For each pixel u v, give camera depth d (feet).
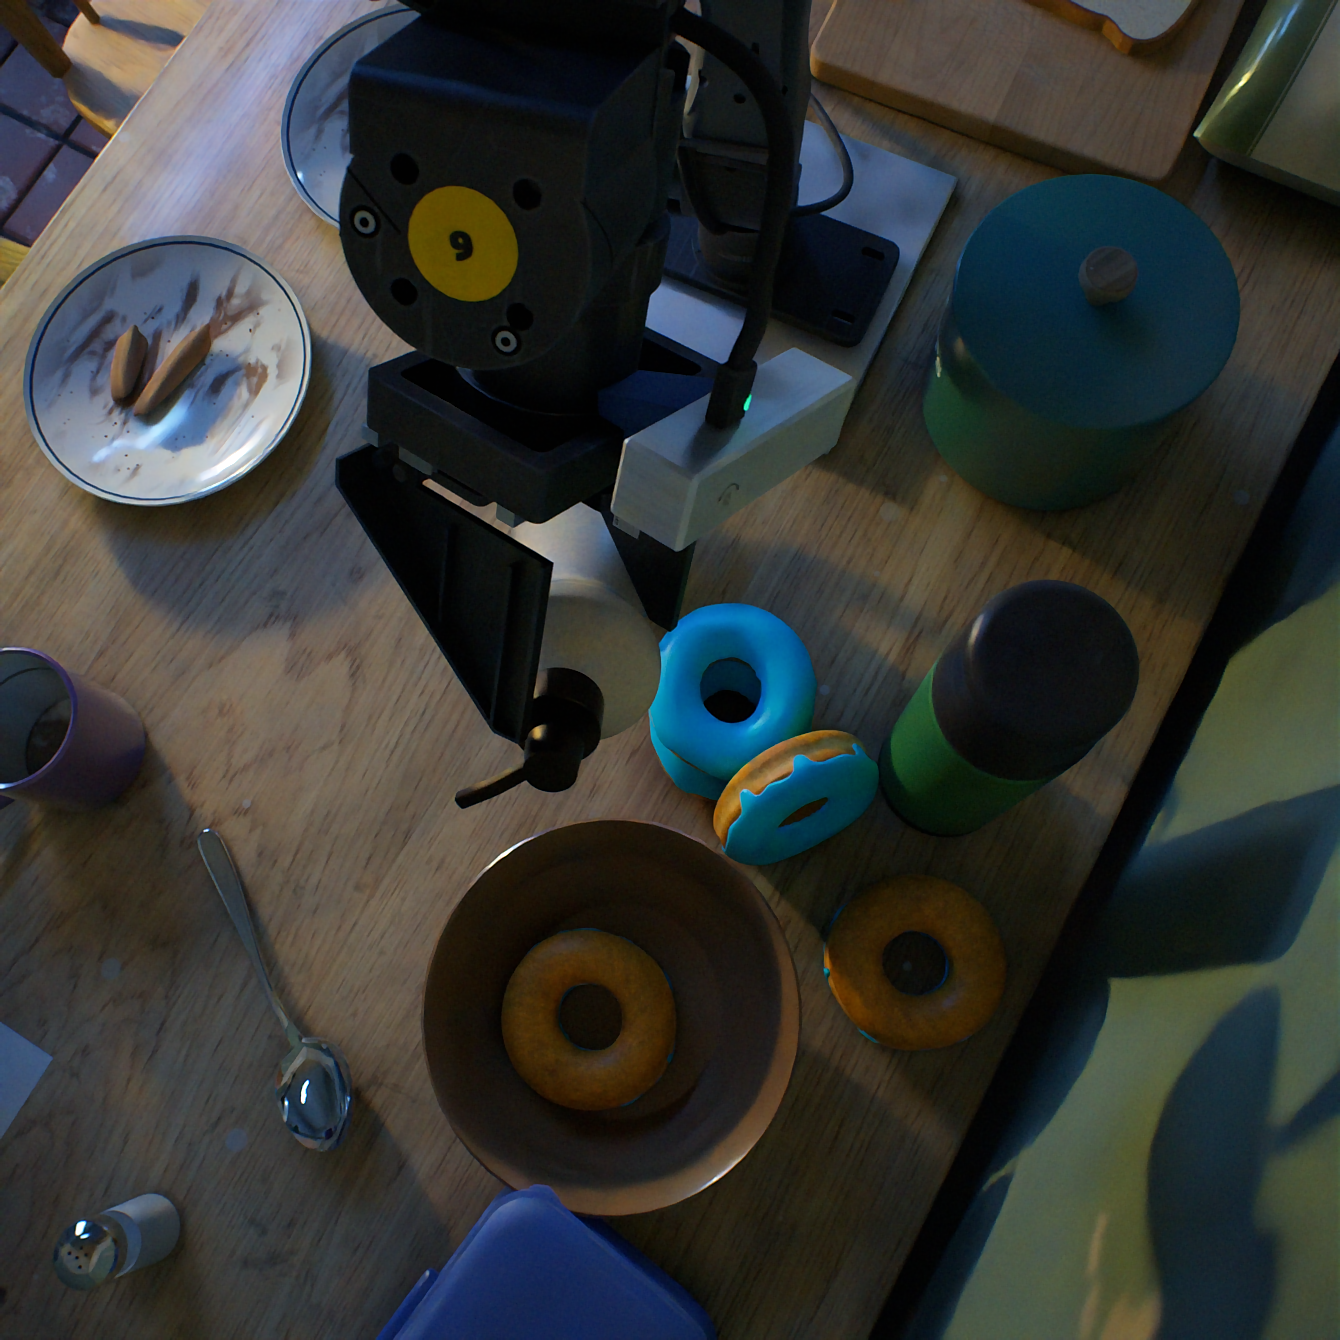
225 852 2.548
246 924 2.487
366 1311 2.336
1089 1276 1.651
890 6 2.887
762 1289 2.310
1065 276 2.313
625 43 1.024
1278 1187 1.296
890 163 2.830
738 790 2.265
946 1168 2.344
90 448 2.754
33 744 2.619
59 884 2.563
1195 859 2.115
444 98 0.909
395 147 0.935
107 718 2.448
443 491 2.730
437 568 1.388
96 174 2.975
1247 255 2.766
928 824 2.389
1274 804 1.883
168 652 2.673
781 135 1.047
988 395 2.327
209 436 2.770
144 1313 2.356
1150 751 2.827
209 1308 2.352
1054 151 2.792
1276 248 2.766
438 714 2.608
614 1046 2.319
